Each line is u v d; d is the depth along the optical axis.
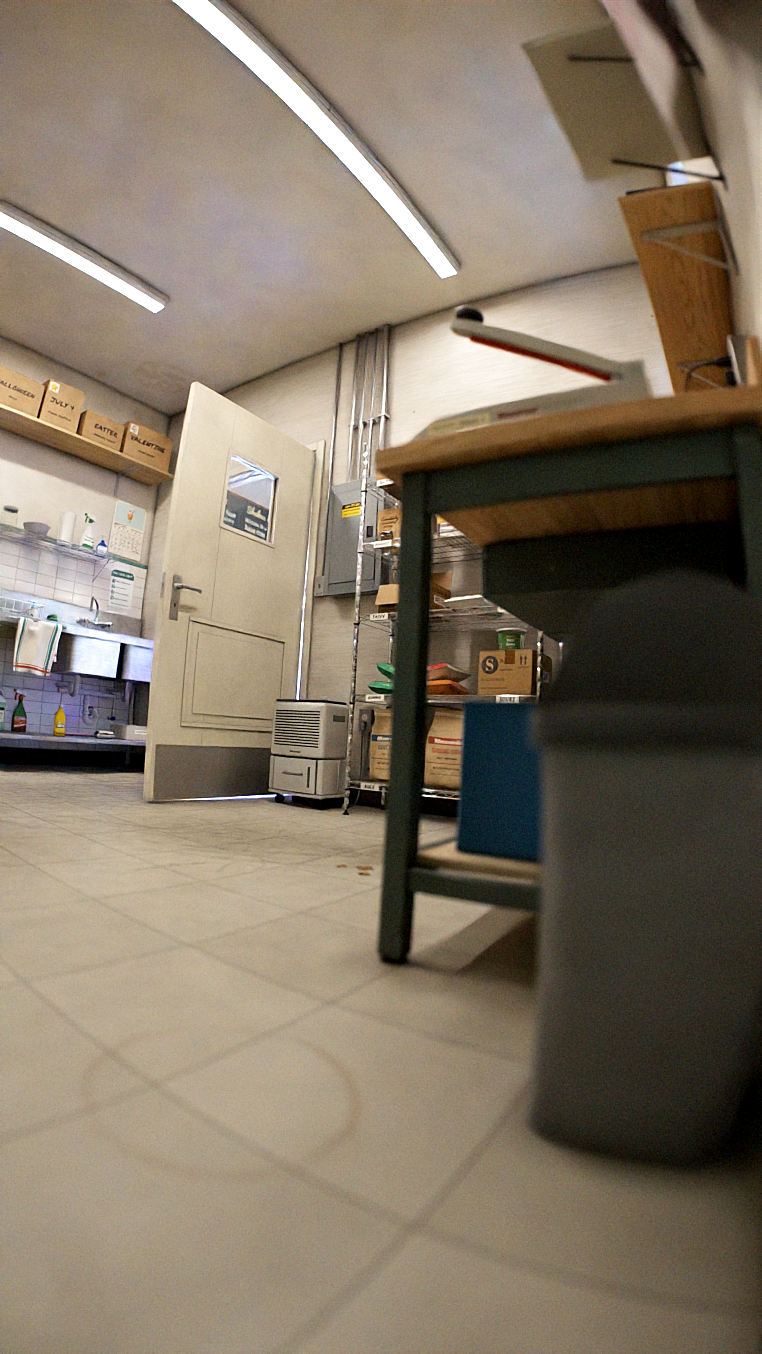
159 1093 0.476
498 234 2.476
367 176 2.106
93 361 3.709
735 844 0.373
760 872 0.359
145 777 2.544
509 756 0.944
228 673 2.945
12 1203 0.275
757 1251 0.225
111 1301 0.210
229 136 1.916
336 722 2.872
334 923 1.103
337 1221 0.322
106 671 3.571
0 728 3.150
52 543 3.625
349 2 1.254
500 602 1.374
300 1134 0.437
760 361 0.645
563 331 2.711
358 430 3.406
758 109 0.303
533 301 2.825
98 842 1.612
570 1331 0.199
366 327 3.388
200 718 2.789
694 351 1.183
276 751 2.940
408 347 3.274
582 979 0.428
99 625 4.038
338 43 1.444
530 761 0.921
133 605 4.337
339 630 3.294
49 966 0.730
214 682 2.865
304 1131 0.443
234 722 2.976
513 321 2.886
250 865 1.548
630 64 0.513
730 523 1.048
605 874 0.428
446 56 1.477
